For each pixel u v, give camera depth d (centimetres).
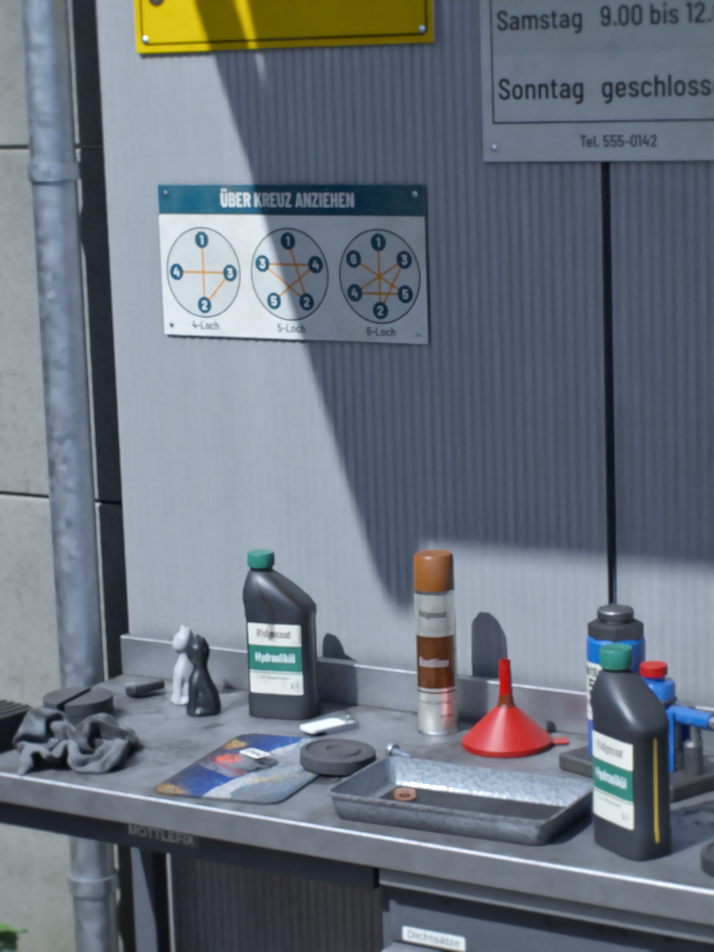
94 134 358.7
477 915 284.8
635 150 308.8
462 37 320.1
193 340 351.9
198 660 338.2
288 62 335.1
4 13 363.9
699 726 294.4
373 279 333.1
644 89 306.7
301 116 335.5
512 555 329.3
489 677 334.5
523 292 321.5
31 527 378.1
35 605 380.3
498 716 317.3
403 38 324.0
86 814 308.8
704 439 311.2
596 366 317.7
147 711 342.9
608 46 308.3
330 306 337.6
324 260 336.8
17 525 379.5
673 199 307.9
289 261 340.0
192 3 341.2
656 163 308.3
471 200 323.4
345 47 329.8
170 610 362.5
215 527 355.3
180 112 346.3
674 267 309.4
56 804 311.2
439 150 324.7
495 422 327.1
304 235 337.9
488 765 311.5
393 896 290.8
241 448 350.5
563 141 314.0
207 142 344.6
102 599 372.8
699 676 317.3
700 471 312.1
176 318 352.1
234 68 340.2
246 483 351.0
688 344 310.0
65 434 357.1
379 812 288.3
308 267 338.5
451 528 333.8
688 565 315.4
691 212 306.9
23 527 378.9
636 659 302.9
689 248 307.8
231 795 301.5
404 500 337.1
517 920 282.0
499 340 324.9
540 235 318.9
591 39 309.4
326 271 337.0
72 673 363.7
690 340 309.8
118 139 352.9
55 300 353.7
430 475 334.1
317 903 356.9
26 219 368.3
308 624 333.9
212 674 355.0
